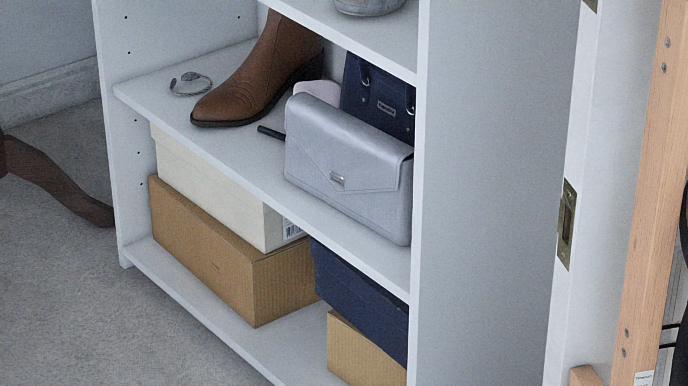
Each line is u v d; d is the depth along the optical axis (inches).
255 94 84.14
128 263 96.19
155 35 89.26
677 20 35.33
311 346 85.72
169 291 91.39
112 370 86.76
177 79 89.38
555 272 45.59
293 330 87.10
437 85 61.90
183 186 90.50
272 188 77.89
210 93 84.16
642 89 41.10
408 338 69.84
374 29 66.58
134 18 87.61
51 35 113.01
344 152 73.16
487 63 63.51
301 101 75.29
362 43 65.25
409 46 64.98
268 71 84.61
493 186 67.85
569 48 67.06
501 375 75.72
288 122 76.02
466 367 73.14
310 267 87.87
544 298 75.20
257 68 84.41
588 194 42.68
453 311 70.18
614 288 45.05
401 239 72.36
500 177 67.90
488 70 63.78
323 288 81.84
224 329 87.18
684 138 36.99
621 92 40.95
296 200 76.80
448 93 62.63
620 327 41.64
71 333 89.99
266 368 83.89
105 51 87.25
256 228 84.75
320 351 85.29
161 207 92.97
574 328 45.52
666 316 46.45
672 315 46.65
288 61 85.49
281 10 69.68
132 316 91.57
